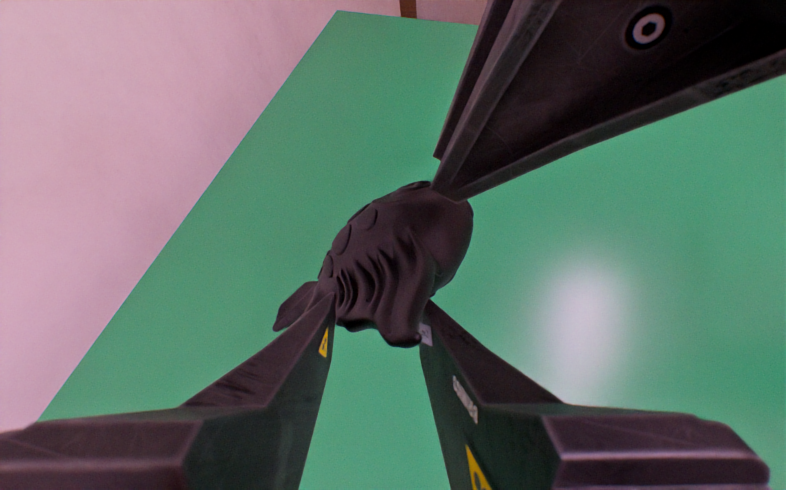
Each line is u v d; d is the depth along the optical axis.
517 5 0.076
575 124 0.091
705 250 0.440
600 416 0.050
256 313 0.462
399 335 0.089
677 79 0.075
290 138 0.608
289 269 0.487
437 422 0.101
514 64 0.078
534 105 0.092
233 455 0.057
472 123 0.093
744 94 0.552
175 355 0.446
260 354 0.085
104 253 0.669
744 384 0.368
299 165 0.577
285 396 0.077
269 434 0.070
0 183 0.507
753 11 0.068
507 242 0.473
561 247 0.462
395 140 0.581
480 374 0.079
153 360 0.446
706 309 0.407
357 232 0.141
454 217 0.140
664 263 0.438
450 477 0.092
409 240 0.131
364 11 1.320
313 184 0.555
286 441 0.080
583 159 0.525
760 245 0.436
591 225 0.472
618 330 0.406
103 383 0.438
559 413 0.053
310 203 0.538
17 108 0.503
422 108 0.610
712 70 0.070
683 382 0.375
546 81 0.088
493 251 0.469
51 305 0.609
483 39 0.114
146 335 0.463
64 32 0.529
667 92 0.075
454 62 0.659
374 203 0.149
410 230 0.131
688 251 0.442
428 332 0.103
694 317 0.405
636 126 0.081
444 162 0.106
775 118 0.524
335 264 0.143
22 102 0.506
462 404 0.080
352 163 0.567
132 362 0.447
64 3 0.520
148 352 0.451
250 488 0.064
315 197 0.542
